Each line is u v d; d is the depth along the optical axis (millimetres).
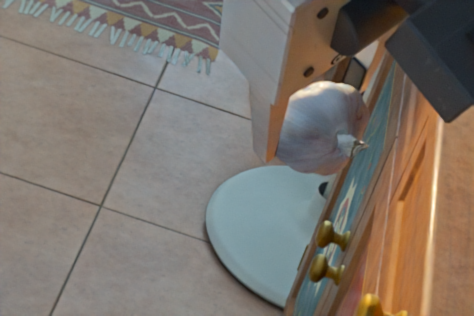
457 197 807
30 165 2145
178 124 2361
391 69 1569
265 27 566
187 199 2187
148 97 2406
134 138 2288
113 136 2275
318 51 593
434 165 835
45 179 2125
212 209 2142
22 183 2101
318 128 719
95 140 2251
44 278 1933
